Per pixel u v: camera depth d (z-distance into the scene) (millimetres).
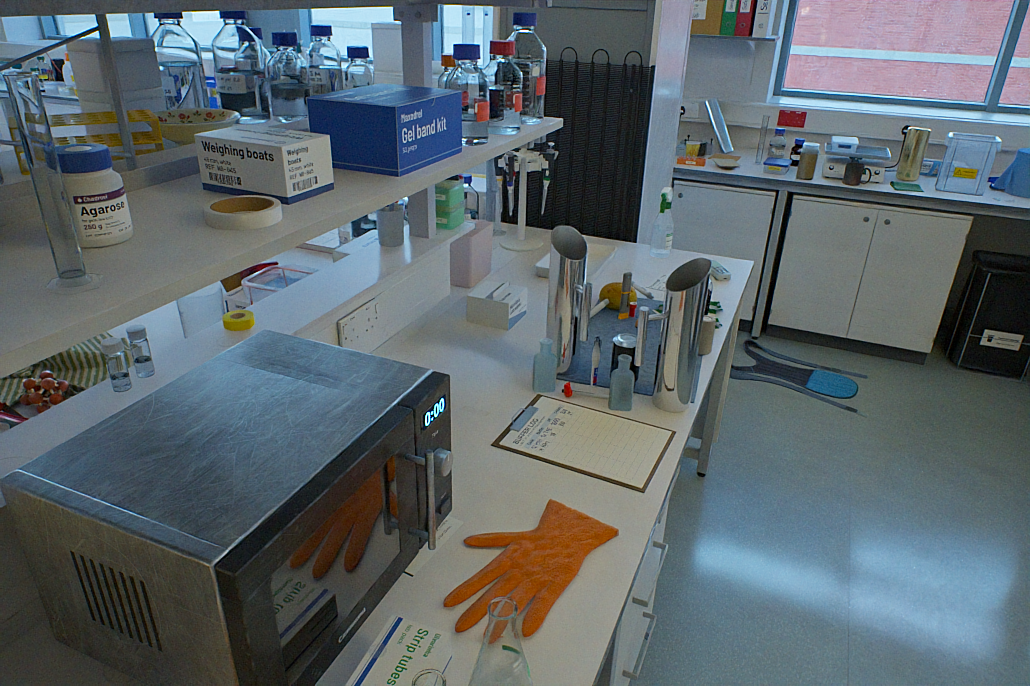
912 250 3494
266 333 1224
